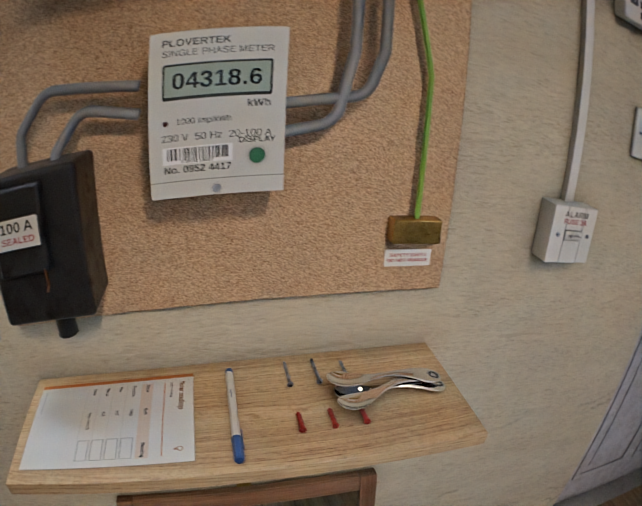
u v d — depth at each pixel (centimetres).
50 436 43.4
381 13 36.7
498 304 63.9
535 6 38.8
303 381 55.4
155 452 43.8
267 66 33.5
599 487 143.2
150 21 31.7
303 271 52.4
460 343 66.3
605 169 54.8
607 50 43.3
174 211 44.4
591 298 68.5
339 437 47.9
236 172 38.7
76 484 38.9
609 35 41.8
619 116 49.9
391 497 84.3
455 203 53.2
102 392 50.7
